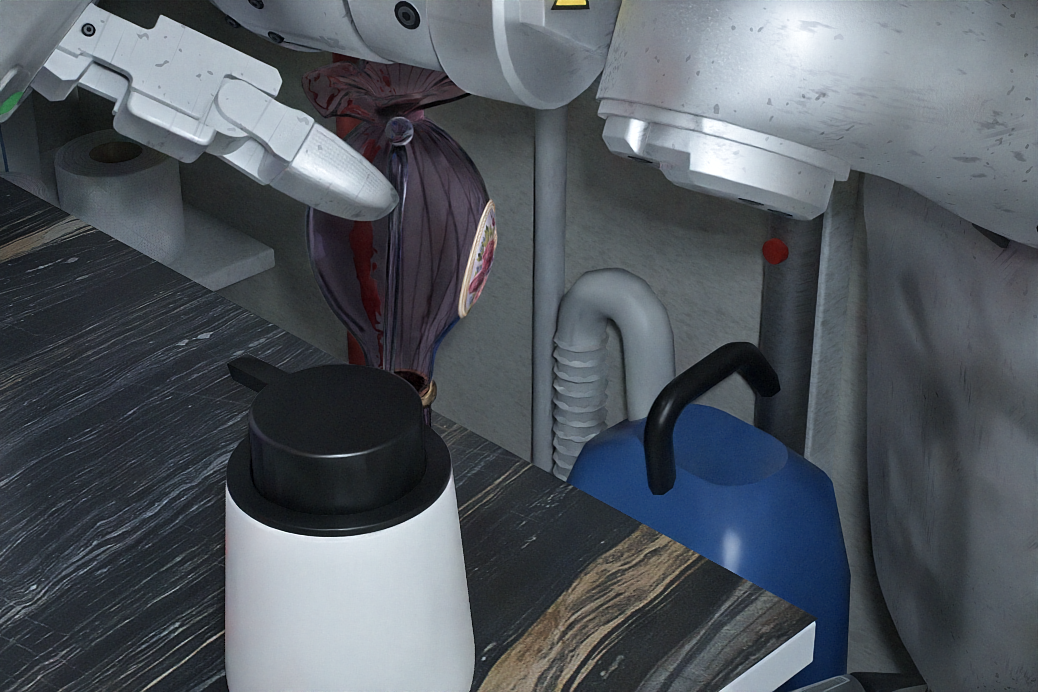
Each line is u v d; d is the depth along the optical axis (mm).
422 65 518
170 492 799
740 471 1234
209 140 515
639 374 1281
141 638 718
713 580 746
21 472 812
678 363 1496
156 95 509
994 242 638
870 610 1437
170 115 512
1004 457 666
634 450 1260
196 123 514
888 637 1433
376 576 616
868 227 743
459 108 1583
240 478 630
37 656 710
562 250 1459
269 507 616
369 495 613
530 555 760
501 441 1704
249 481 629
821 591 1242
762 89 448
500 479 805
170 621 726
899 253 704
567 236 1540
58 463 818
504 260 1610
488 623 724
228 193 1892
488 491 798
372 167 531
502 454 821
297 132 522
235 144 527
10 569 755
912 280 693
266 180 538
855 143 459
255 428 616
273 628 628
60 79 504
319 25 519
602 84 480
